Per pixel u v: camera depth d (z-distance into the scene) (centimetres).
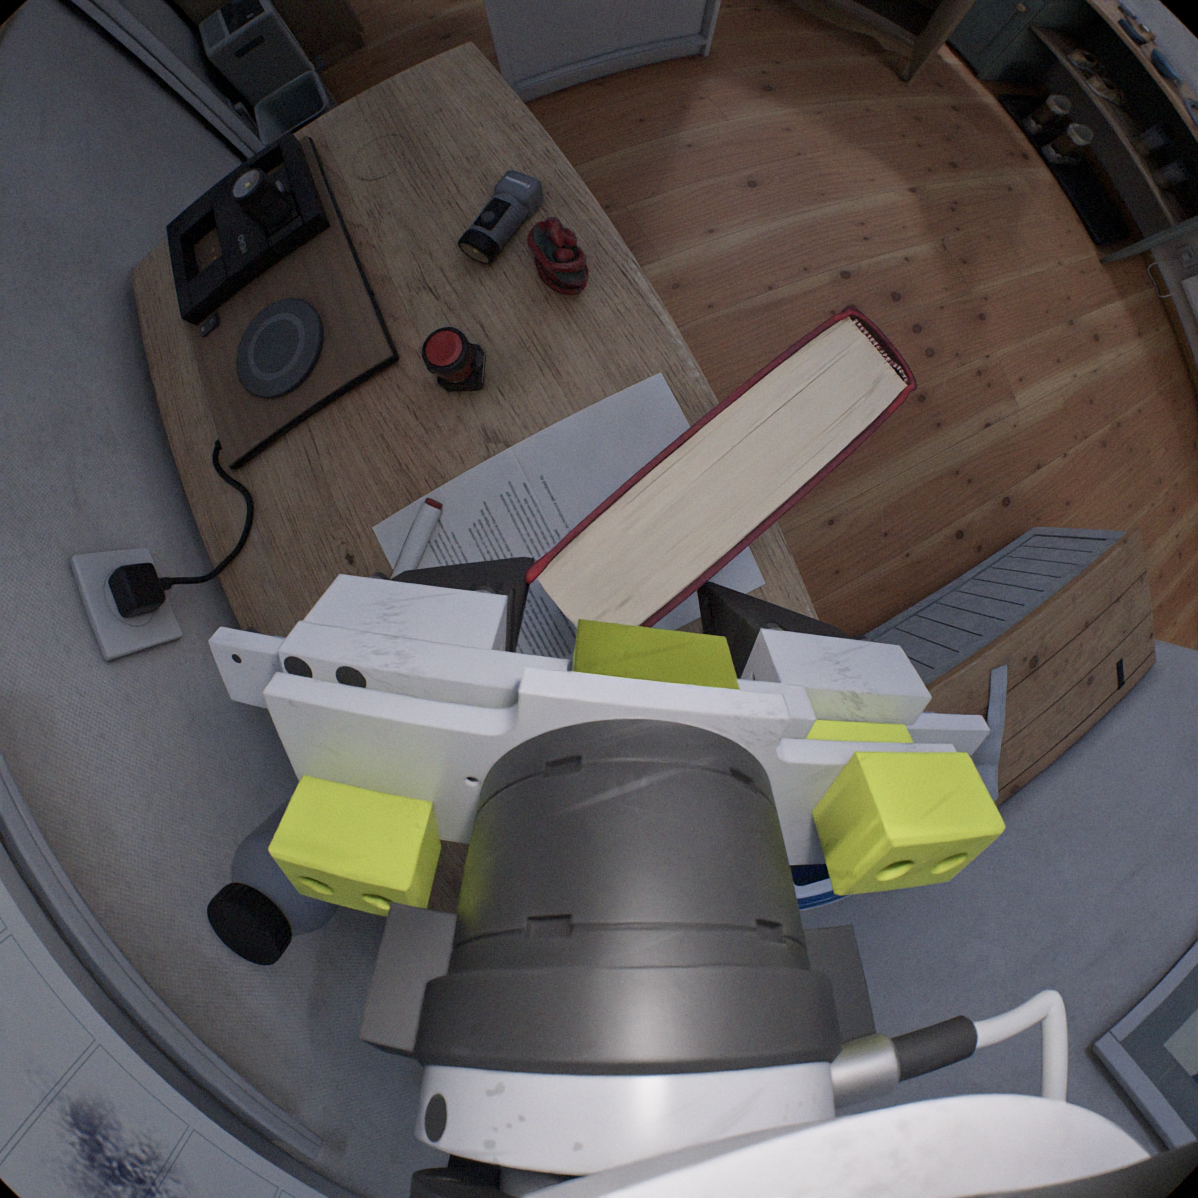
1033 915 57.1
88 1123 6.6
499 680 9.1
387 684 9.1
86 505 27.0
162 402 36.1
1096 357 107.9
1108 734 76.9
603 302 34.8
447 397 36.1
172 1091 12.4
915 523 119.2
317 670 9.0
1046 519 117.4
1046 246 102.6
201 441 36.7
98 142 27.1
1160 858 44.6
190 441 36.7
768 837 6.8
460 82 31.1
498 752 8.4
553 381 35.8
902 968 65.8
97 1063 9.8
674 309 113.0
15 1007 7.6
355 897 8.4
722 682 8.3
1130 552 74.4
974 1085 37.3
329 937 32.9
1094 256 100.8
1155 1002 25.3
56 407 24.7
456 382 33.4
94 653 24.4
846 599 122.6
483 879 6.4
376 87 31.0
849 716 10.7
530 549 37.5
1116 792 63.7
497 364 35.7
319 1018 26.6
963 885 73.9
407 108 31.6
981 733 11.1
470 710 8.6
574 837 6.2
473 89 31.3
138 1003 12.4
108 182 30.6
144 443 35.4
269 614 38.8
